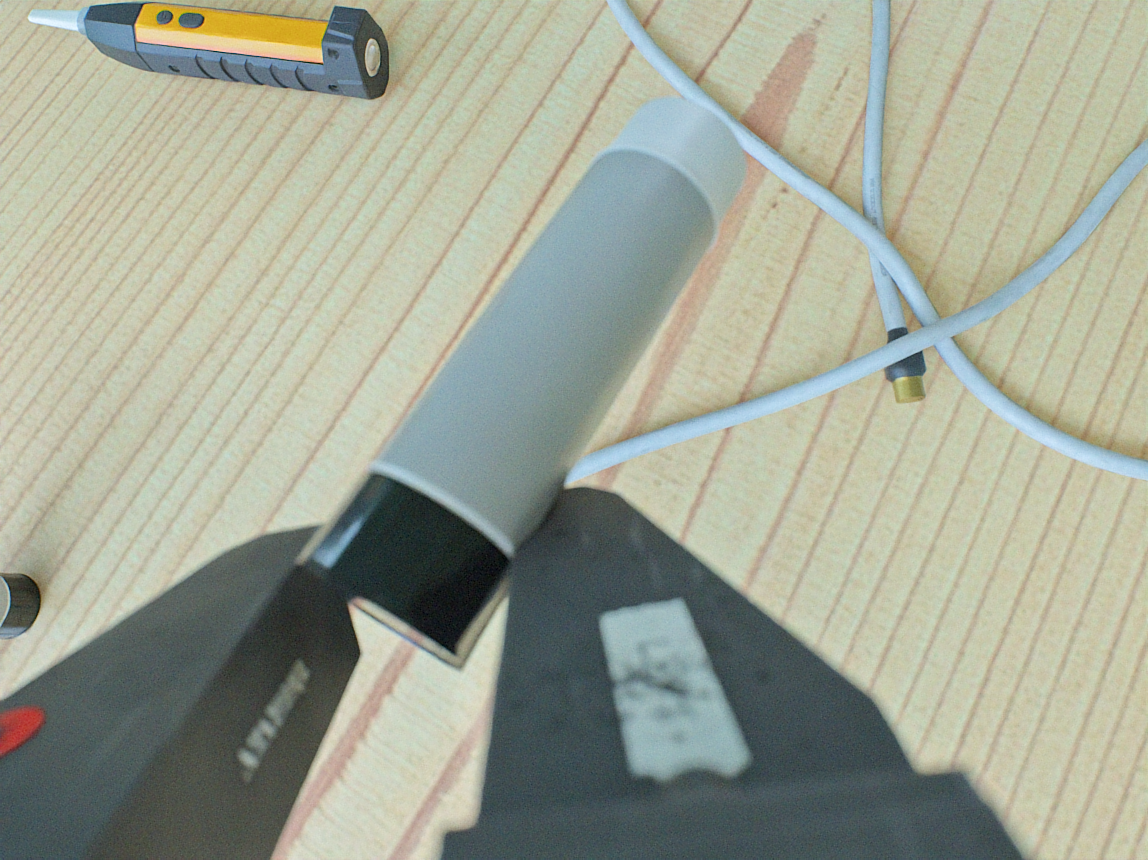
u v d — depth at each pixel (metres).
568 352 0.103
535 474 0.099
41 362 0.312
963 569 0.267
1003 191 0.303
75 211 0.330
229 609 0.095
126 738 0.072
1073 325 0.287
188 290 0.316
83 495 0.296
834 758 0.057
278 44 0.311
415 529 0.091
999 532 0.269
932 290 0.294
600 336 0.106
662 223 0.113
